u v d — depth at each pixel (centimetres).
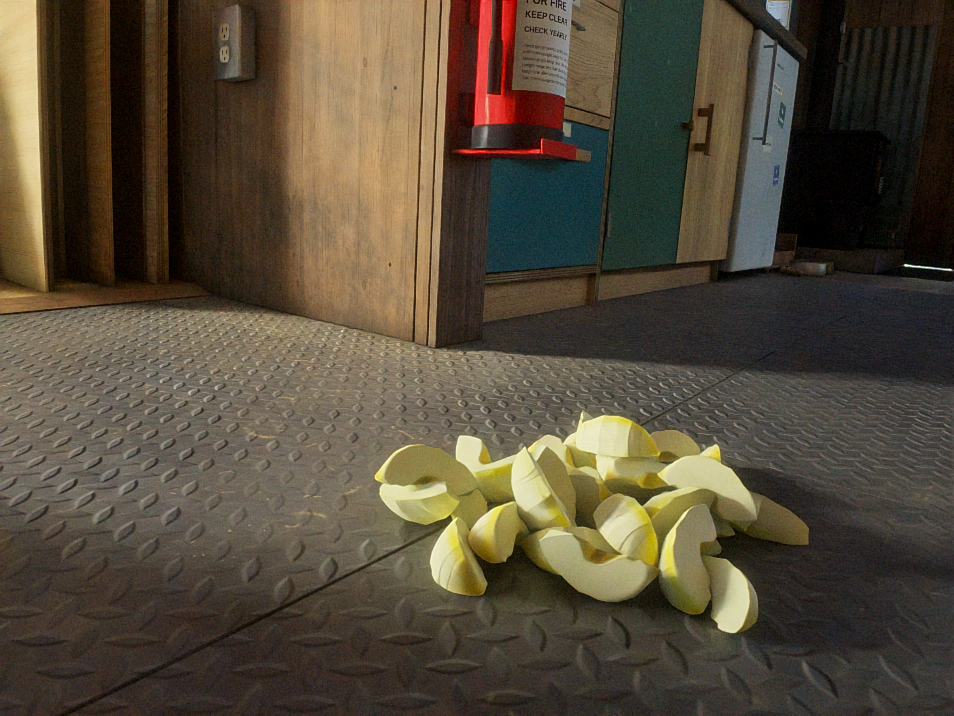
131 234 148.6
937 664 35.4
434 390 83.1
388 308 111.5
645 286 191.9
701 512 43.1
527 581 42.2
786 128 254.5
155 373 83.4
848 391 93.9
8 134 131.1
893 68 411.2
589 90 141.5
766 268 282.8
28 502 48.0
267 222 128.7
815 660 35.6
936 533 51.2
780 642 37.1
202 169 140.3
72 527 45.0
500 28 87.6
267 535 45.9
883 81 414.9
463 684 32.7
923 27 397.4
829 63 360.7
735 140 217.8
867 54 419.0
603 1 139.5
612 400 83.1
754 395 89.0
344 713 30.3
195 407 71.5
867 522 52.7
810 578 44.0
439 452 48.8
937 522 53.1
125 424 65.2
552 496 43.9
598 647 36.1
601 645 36.3
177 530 45.7
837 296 215.0
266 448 61.4
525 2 87.4
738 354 114.8
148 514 47.6
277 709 30.3
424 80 99.3
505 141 91.8
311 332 112.9
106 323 111.1
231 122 131.4
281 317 124.7
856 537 50.1
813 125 370.5
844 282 268.3
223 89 131.5
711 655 35.8
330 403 75.7
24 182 128.0
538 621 38.2
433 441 65.7
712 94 195.2
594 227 154.1
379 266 111.3
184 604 37.6
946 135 401.7
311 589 39.9
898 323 163.5
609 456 52.8
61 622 35.0
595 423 52.5
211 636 35.0
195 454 59.0
